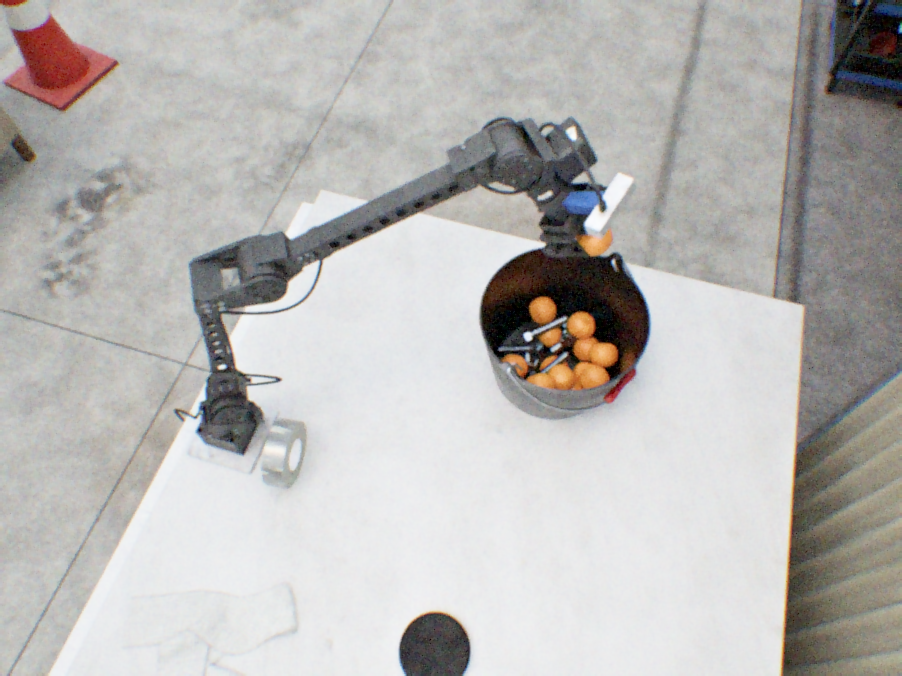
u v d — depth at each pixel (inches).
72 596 81.53
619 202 36.55
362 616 49.61
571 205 38.92
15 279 104.06
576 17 134.82
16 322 100.30
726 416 57.33
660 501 53.77
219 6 136.54
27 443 91.05
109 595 50.33
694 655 48.34
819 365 96.77
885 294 102.67
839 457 59.99
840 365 96.77
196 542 52.22
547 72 126.93
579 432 56.63
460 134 119.09
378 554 51.78
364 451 55.82
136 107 122.41
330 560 51.56
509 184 37.26
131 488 88.02
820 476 63.55
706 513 53.31
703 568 51.26
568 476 54.78
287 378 59.09
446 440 56.29
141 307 101.58
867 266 105.21
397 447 55.99
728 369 59.51
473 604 50.02
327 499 53.86
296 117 121.16
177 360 97.19
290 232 67.08
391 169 115.08
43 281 103.88
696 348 60.54
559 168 37.53
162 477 54.87
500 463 55.31
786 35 132.11
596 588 50.56
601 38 131.69
